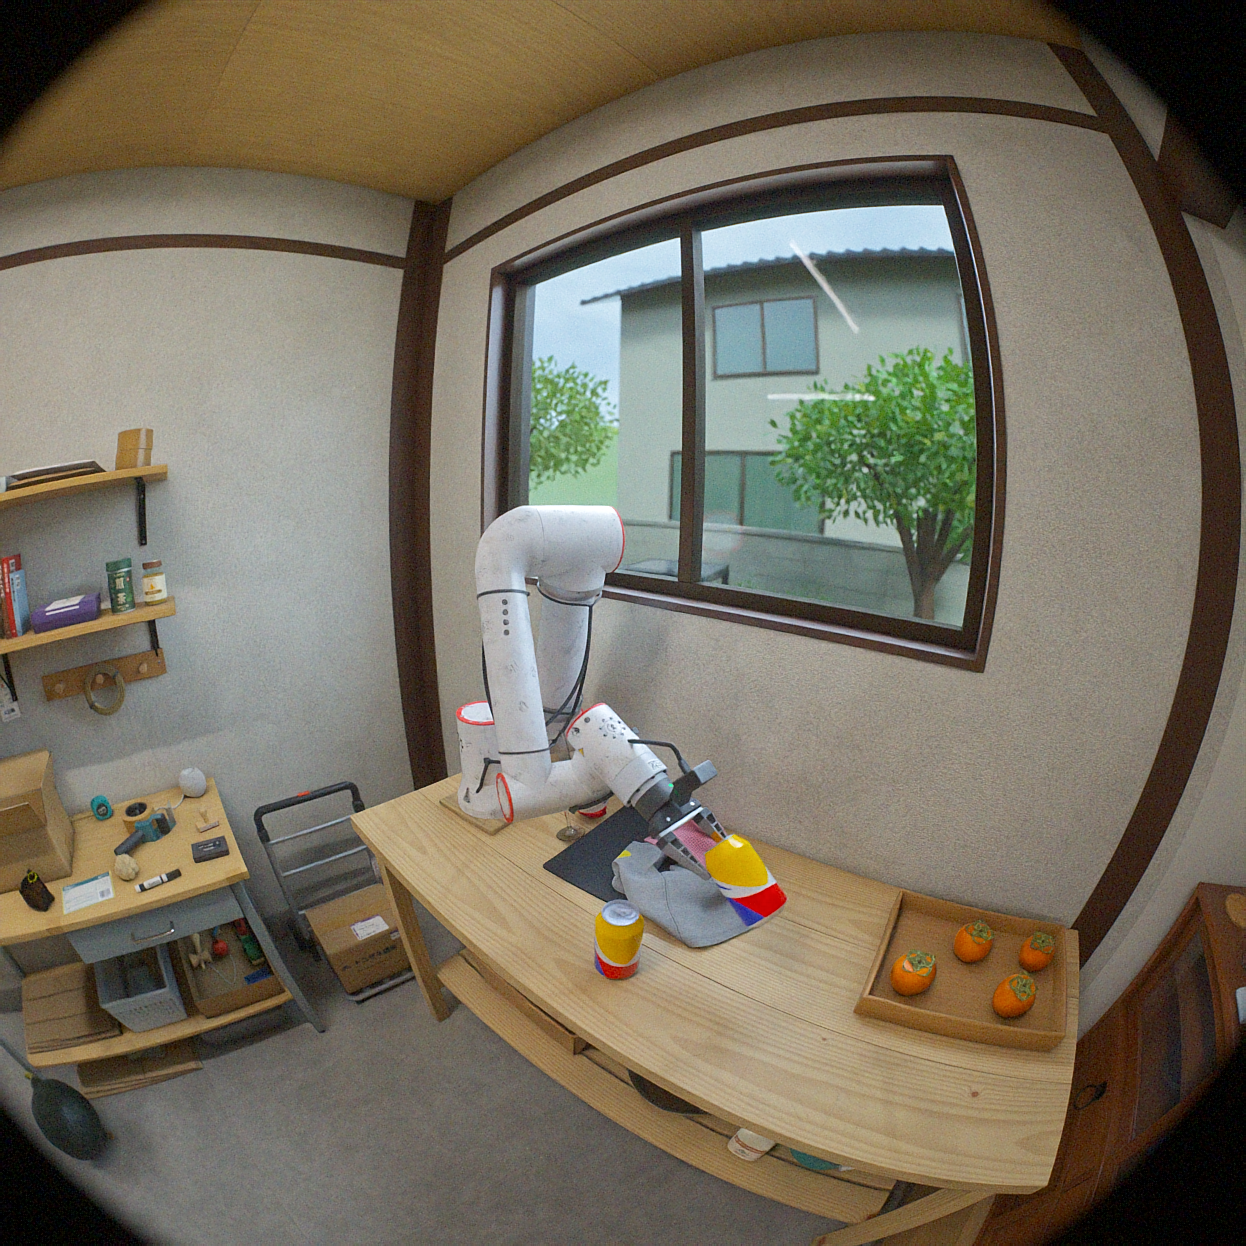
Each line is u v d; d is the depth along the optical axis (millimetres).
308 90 507
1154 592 377
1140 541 386
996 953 484
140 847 746
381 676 1568
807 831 846
